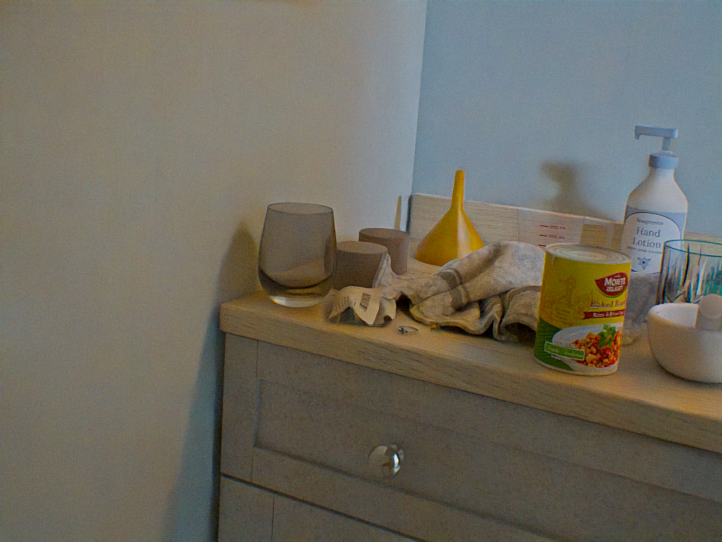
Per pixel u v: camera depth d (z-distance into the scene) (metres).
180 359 0.902
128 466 0.858
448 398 0.831
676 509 0.756
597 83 1.173
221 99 0.891
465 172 1.280
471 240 1.176
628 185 1.176
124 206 0.794
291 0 0.969
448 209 1.284
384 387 0.862
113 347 0.812
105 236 0.780
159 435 0.893
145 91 0.793
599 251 0.817
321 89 1.054
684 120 1.130
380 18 1.153
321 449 0.919
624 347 0.875
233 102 0.909
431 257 1.172
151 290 0.845
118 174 0.781
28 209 0.700
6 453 0.722
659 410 0.730
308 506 0.929
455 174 1.184
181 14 0.818
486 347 0.845
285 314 0.905
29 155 0.692
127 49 0.766
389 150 1.239
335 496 0.910
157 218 0.836
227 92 0.897
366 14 1.119
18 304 0.707
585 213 1.208
